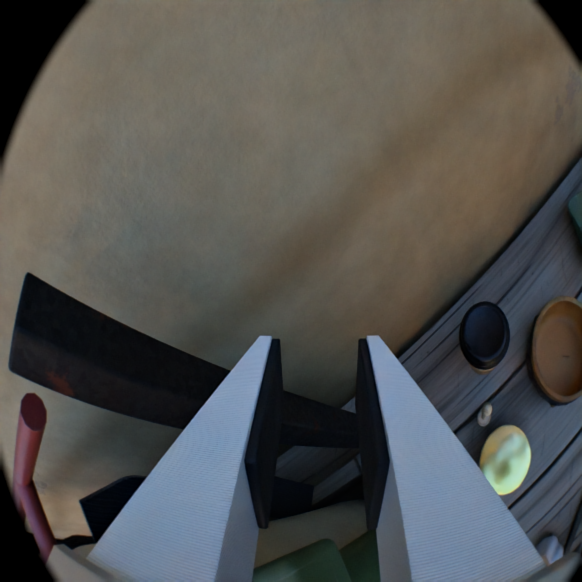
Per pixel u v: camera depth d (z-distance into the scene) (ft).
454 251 1.180
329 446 0.917
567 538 0.790
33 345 0.225
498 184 1.014
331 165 0.678
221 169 0.567
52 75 0.263
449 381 1.354
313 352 1.186
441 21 0.498
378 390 0.182
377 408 0.172
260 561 0.567
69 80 0.292
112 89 0.354
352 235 0.862
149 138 0.450
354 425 0.992
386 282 1.096
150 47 0.346
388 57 0.536
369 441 0.170
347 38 0.481
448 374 1.365
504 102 0.731
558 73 0.701
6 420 0.598
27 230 0.388
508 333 0.977
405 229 0.946
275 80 0.492
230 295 0.802
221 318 0.842
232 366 1.012
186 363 0.462
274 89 0.504
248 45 0.425
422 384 1.422
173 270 0.664
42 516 0.293
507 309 1.274
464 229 1.108
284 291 0.890
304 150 0.623
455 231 1.087
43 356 0.241
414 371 1.461
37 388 0.624
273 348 0.227
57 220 0.426
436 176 0.843
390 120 0.653
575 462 0.887
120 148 0.429
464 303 1.406
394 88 0.596
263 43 0.434
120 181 0.468
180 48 0.374
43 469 0.867
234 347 0.951
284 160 0.619
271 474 0.186
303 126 0.583
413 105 0.644
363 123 0.633
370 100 0.598
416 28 0.501
